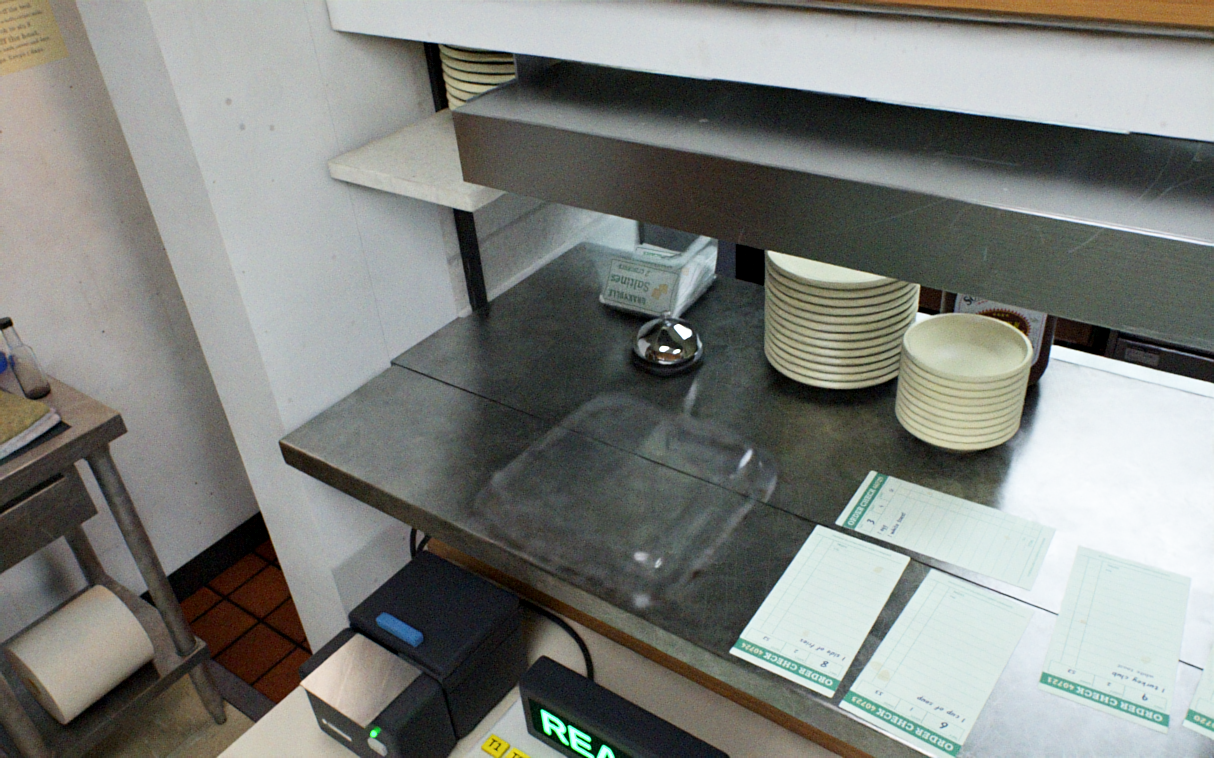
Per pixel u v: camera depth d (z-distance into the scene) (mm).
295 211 1017
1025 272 595
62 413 1792
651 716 909
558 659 1161
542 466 992
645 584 845
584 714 917
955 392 889
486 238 1271
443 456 1019
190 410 2445
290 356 1064
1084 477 914
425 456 1022
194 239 992
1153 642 752
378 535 1260
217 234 959
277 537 1257
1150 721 695
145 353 2303
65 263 2093
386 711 980
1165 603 782
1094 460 933
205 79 896
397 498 970
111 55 910
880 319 994
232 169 944
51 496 1714
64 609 1972
